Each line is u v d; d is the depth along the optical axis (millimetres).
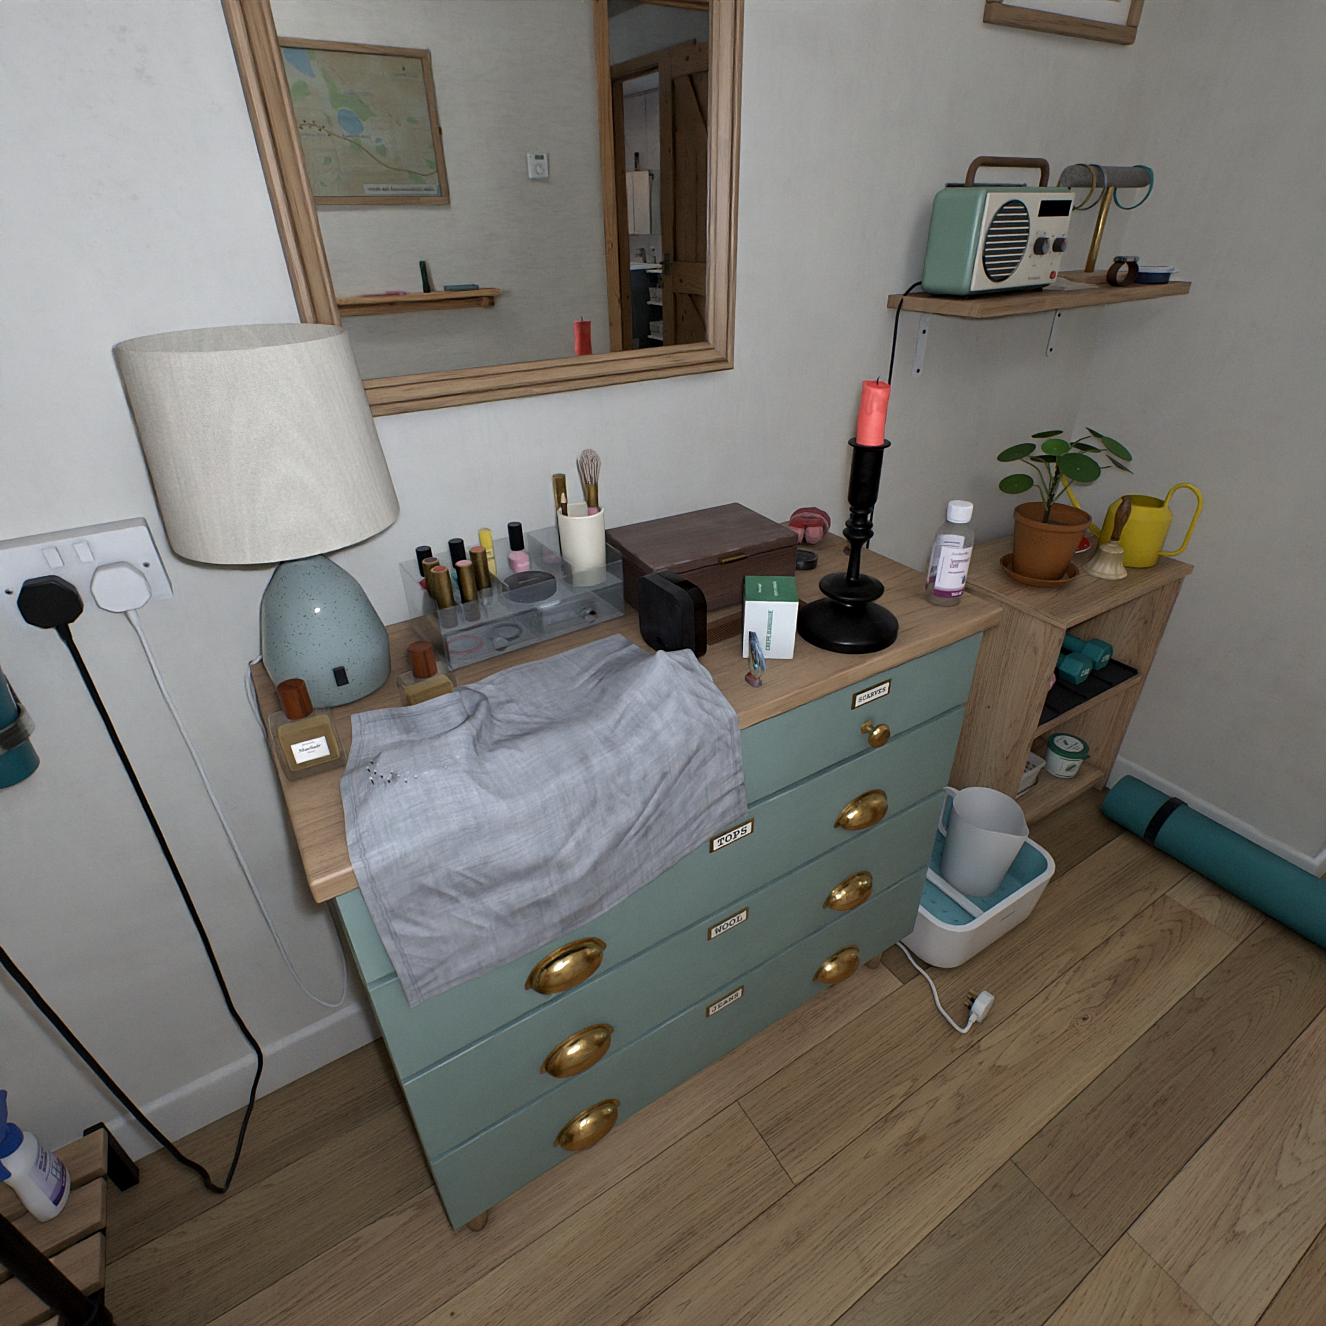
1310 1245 1051
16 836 886
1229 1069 1265
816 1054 1298
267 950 1145
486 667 900
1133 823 1701
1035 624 1417
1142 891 1597
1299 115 1241
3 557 739
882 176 1139
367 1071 1283
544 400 1004
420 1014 763
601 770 732
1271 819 1592
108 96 665
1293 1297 999
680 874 901
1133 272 1320
